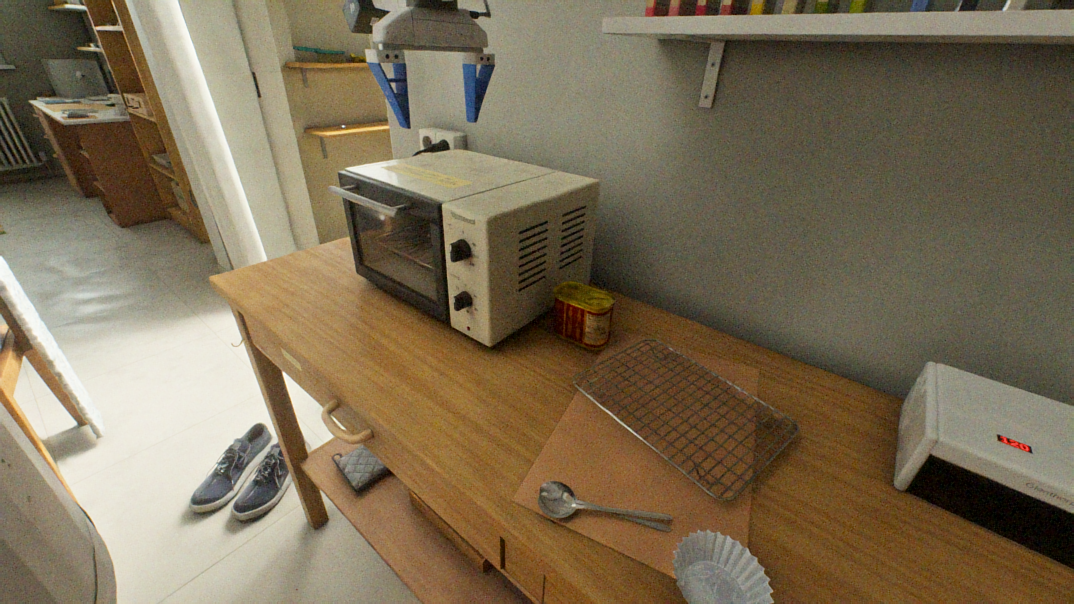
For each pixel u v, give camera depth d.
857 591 0.400
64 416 1.589
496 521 0.453
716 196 0.725
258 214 2.303
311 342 0.707
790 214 0.665
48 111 3.122
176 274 2.577
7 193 3.774
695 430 0.565
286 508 1.303
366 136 2.795
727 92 0.660
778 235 0.686
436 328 0.754
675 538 0.437
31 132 4.038
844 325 0.673
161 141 3.147
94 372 1.802
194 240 3.023
